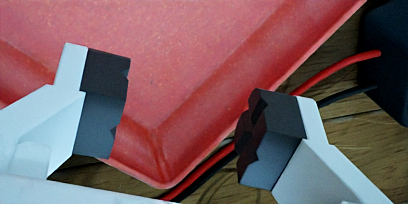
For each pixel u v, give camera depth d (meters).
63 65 0.112
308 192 0.118
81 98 0.107
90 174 0.287
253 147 0.126
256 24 0.265
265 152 0.121
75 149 0.118
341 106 0.351
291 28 0.264
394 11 0.299
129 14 0.229
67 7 0.215
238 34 0.264
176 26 0.244
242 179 0.126
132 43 0.239
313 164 0.116
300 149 0.119
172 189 0.324
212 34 0.256
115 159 0.245
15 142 0.091
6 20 0.207
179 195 0.326
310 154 0.116
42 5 0.210
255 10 0.260
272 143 0.119
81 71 0.112
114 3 0.223
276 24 0.265
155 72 0.254
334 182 0.112
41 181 0.079
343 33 0.311
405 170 0.443
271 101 0.125
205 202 0.346
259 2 0.258
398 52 0.287
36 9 0.210
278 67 0.263
